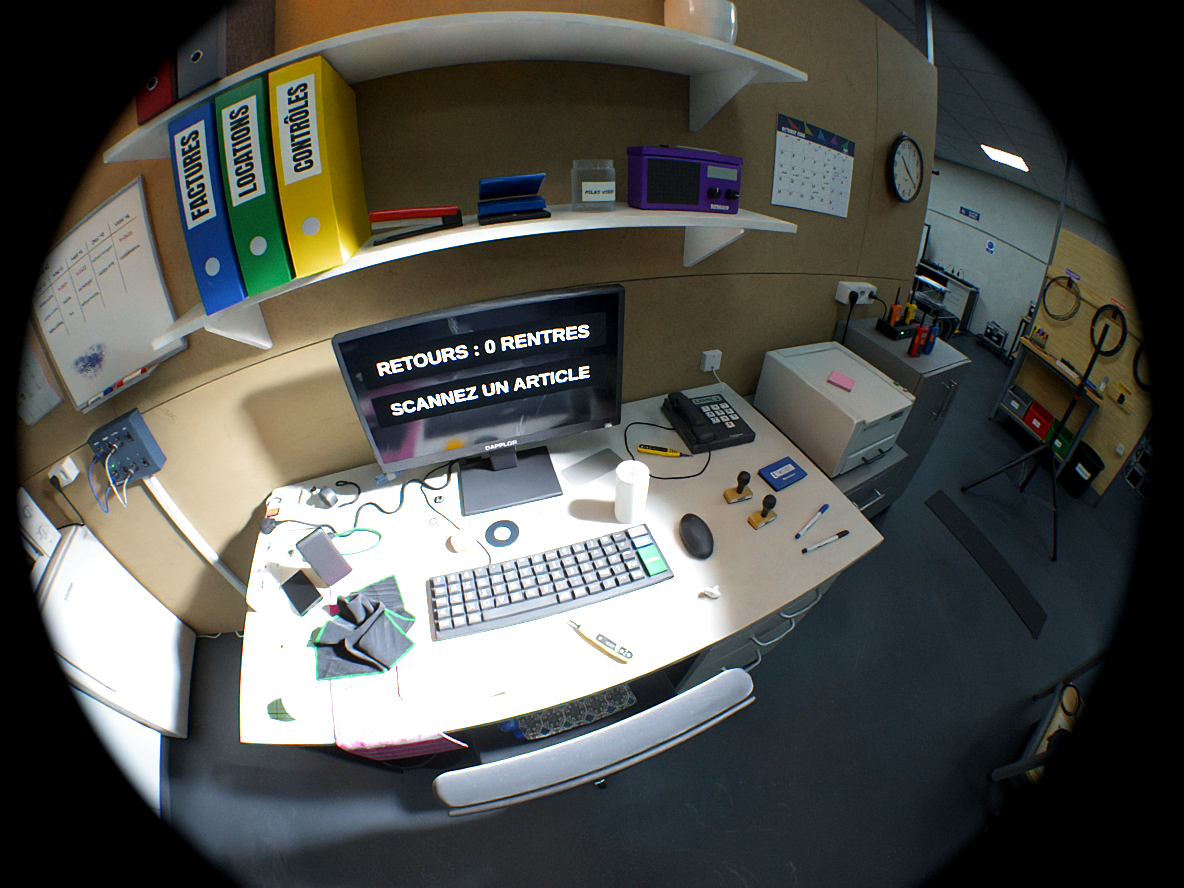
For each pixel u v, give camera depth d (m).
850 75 0.639
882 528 1.586
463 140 0.596
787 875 0.534
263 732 0.397
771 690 1.092
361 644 0.548
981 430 2.167
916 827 0.499
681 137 0.716
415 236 0.538
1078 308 1.214
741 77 0.493
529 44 0.425
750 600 0.649
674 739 0.347
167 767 0.518
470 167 0.637
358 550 0.742
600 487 0.885
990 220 3.023
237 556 0.955
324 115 0.301
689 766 0.919
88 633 0.418
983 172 2.721
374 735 0.445
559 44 0.436
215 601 1.020
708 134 0.724
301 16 0.271
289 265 0.409
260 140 0.276
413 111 0.519
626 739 0.341
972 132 1.690
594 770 0.325
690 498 0.852
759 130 0.739
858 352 1.203
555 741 0.655
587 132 0.660
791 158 0.806
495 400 0.763
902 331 1.137
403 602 0.648
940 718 0.804
